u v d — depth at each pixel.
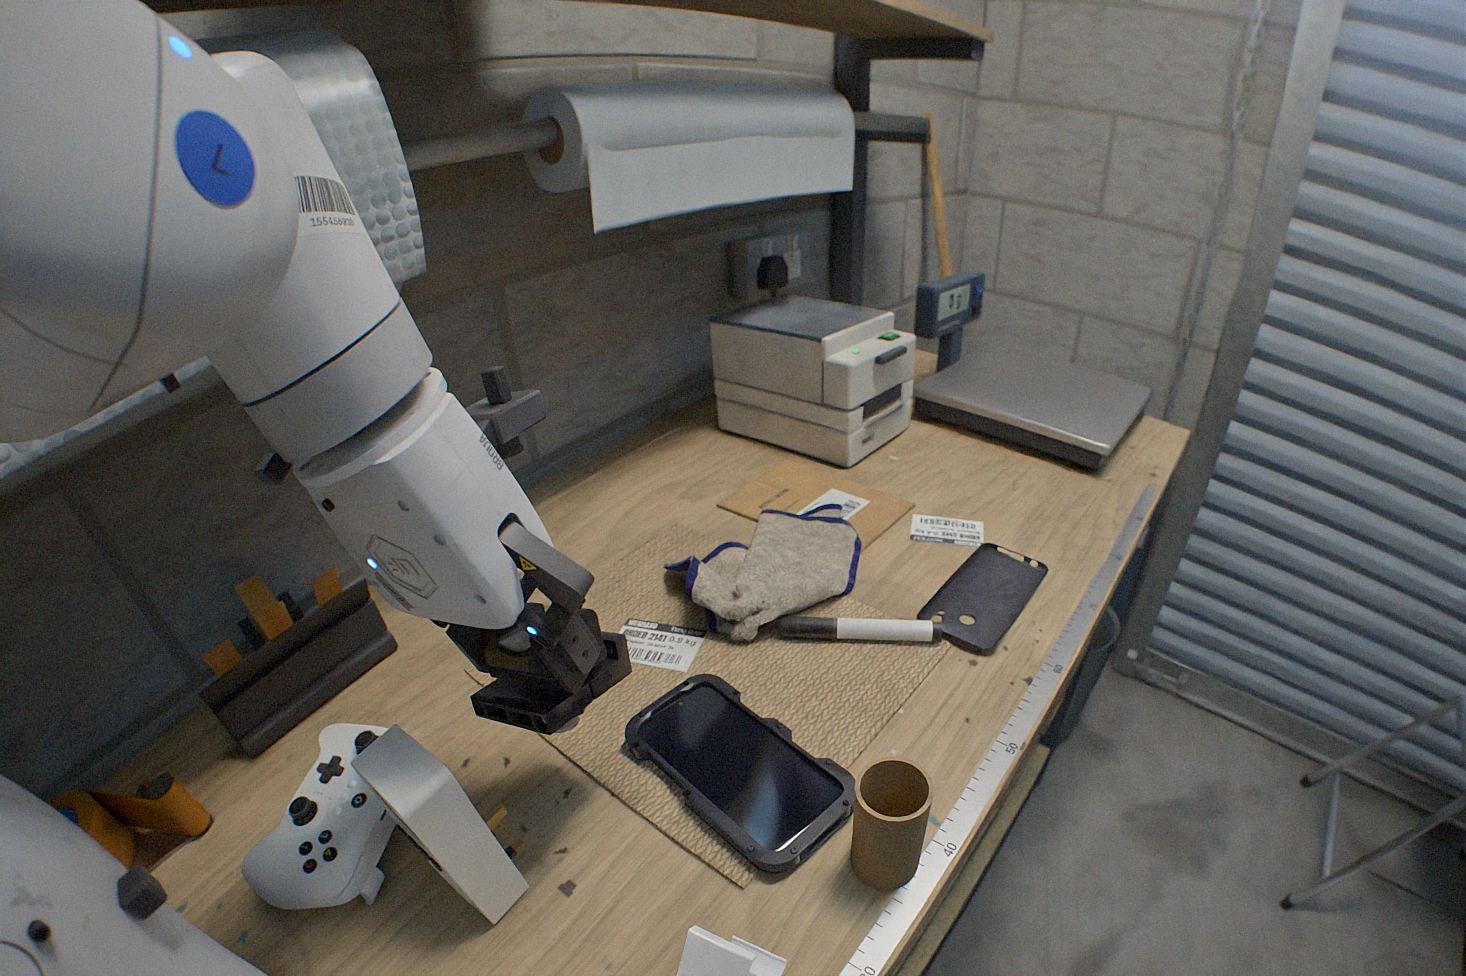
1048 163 1.188
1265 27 0.800
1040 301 1.399
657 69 0.598
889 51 0.753
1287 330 1.096
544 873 0.391
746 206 0.828
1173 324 1.261
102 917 0.106
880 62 0.888
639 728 0.462
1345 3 0.680
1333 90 0.779
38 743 0.340
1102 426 0.797
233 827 0.384
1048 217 1.265
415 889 0.372
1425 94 0.699
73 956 0.094
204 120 0.079
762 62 0.711
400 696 0.493
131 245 0.073
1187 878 1.341
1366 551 1.238
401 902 0.364
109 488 0.345
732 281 0.870
